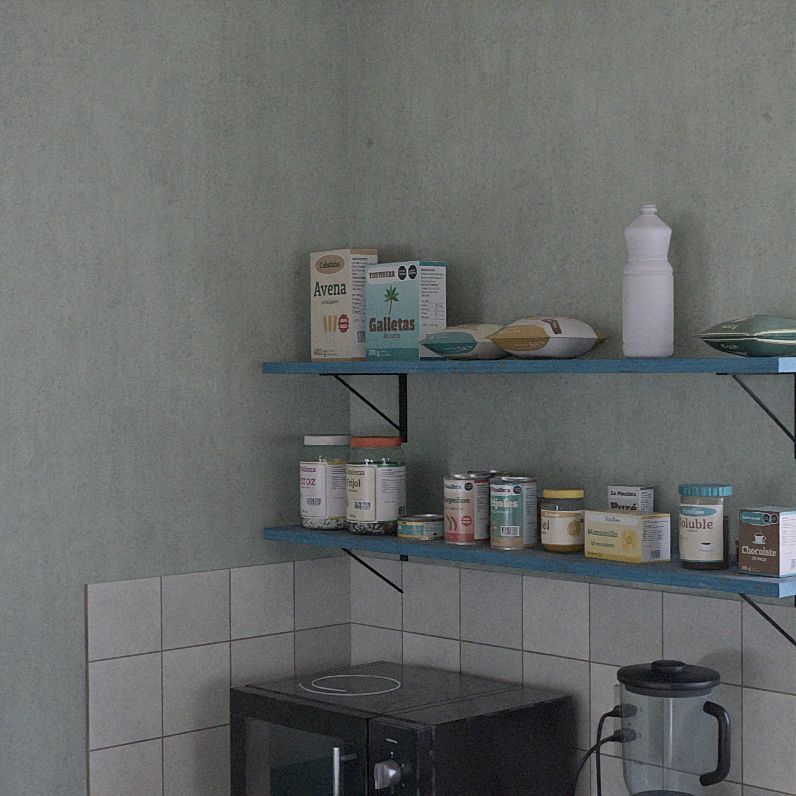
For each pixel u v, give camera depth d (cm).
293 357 306.1
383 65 307.5
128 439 281.0
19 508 266.7
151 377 284.2
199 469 291.4
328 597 311.5
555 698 267.3
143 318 282.9
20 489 266.8
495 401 288.1
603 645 270.4
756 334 224.4
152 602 283.8
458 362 261.0
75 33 273.1
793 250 243.7
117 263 279.2
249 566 298.5
